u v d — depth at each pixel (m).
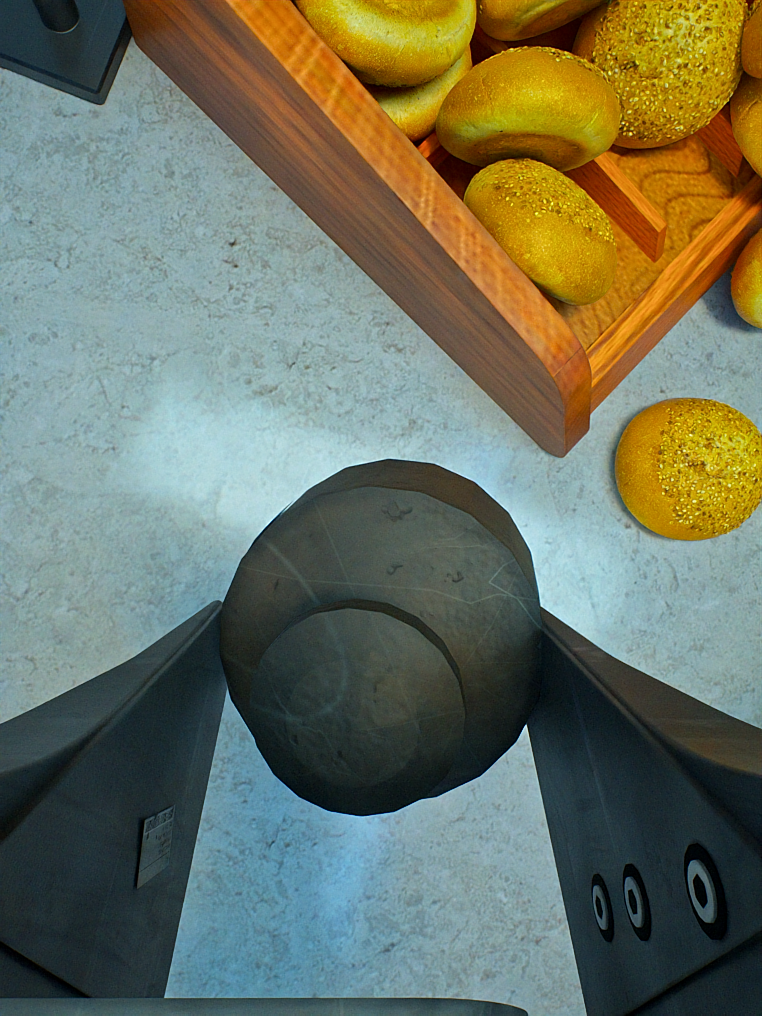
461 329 0.346
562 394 0.321
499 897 0.372
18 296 0.365
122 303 0.370
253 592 0.133
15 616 0.356
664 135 0.347
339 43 0.280
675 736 0.083
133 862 0.099
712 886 0.070
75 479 0.363
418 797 0.108
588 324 0.363
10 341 0.364
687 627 0.391
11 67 0.367
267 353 0.376
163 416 0.369
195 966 0.355
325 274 0.382
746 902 0.065
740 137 0.342
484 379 0.373
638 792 0.089
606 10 0.331
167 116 0.378
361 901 0.365
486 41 0.339
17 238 0.367
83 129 0.374
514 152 0.322
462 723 0.106
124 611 0.362
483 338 0.335
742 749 0.078
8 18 0.361
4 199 0.368
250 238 0.379
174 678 0.113
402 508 0.129
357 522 0.129
